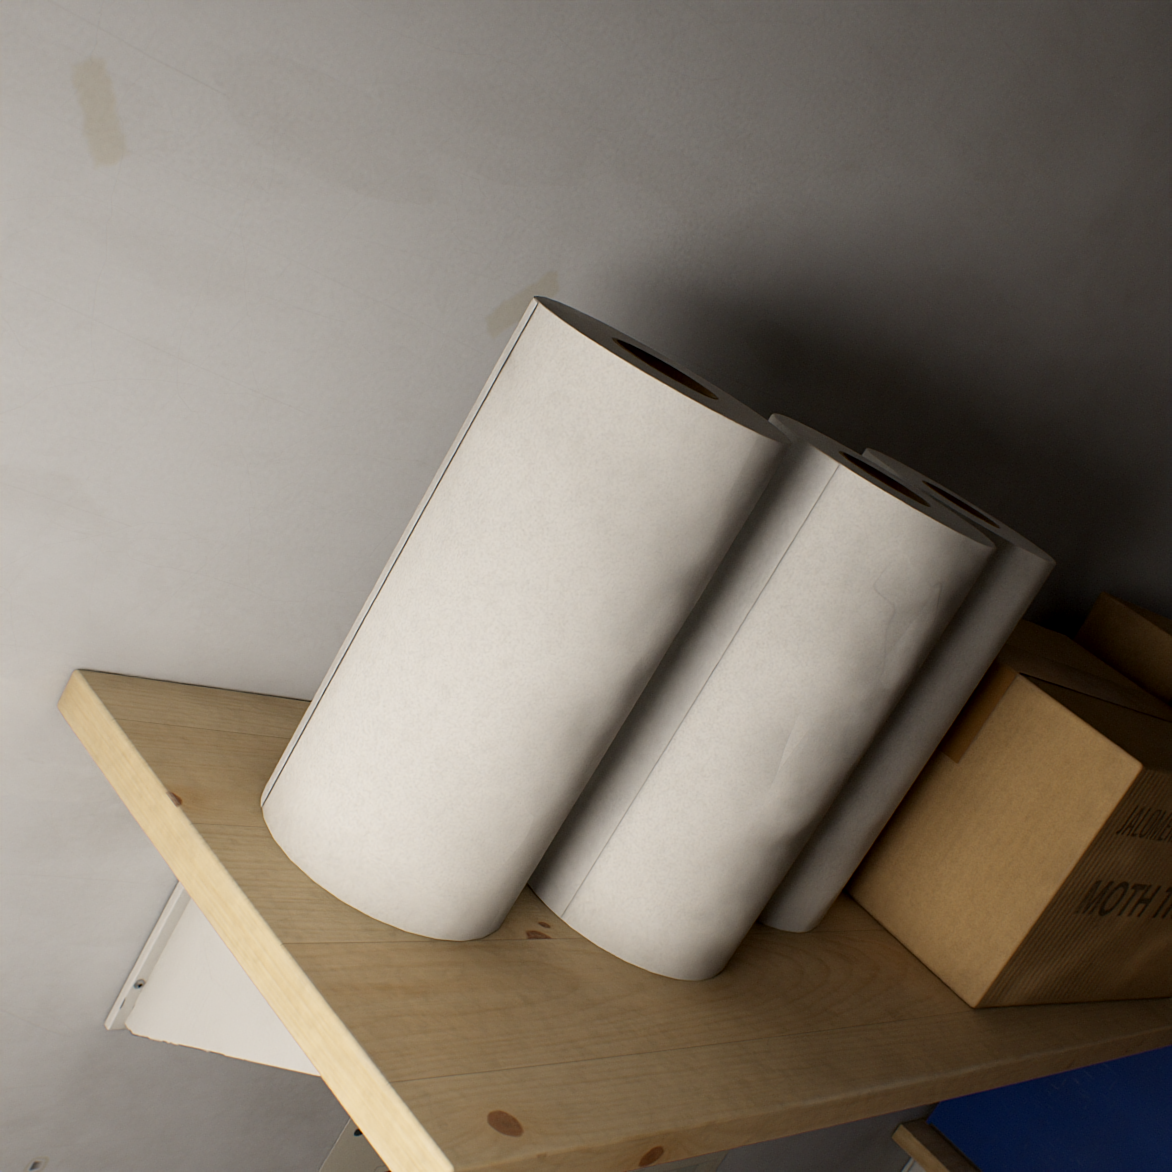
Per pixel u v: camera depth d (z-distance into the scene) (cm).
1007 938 80.8
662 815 63.9
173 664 66.5
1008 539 72.5
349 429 65.7
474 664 55.1
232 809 59.4
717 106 69.0
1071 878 80.0
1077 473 109.9
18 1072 73.9
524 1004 57.7
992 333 93.1
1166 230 99.8
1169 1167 151.1
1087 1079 157.9
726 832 63.9
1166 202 98.0
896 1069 69.6
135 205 54.0
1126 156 92.1
